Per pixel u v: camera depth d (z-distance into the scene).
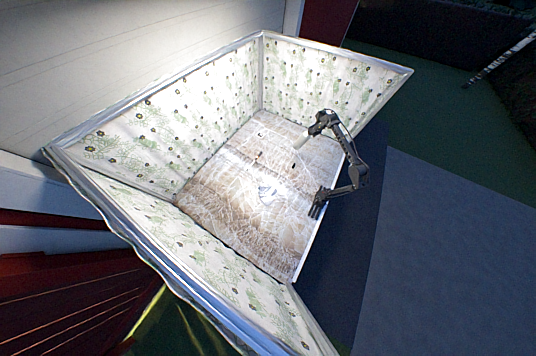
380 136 2.738
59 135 0.457
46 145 0.432
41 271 0.410
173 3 0.568
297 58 1.079
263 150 1.432
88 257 0.565
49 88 0.406
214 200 1.168
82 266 0.521
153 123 0.733
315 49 0.973
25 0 0.311
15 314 0.463
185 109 0.858
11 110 0.366
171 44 0.644
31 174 0.366
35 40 0.348
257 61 1.229
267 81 1.400
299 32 1.492
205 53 0.823
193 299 0.269
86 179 0.372
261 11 1.033
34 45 0.351
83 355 0.862
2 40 0.311
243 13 0.904
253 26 1.044
